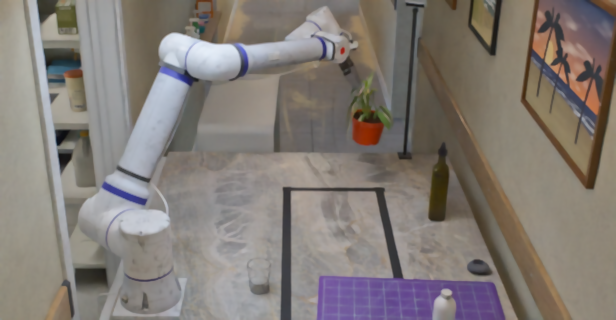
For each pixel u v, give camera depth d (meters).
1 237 1.852
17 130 1.957
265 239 2.888
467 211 3.096
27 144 2.031
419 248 2.838
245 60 2.518
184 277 2.655
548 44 2.381
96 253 4.055
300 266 2.723
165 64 2.533
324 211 3.087
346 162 3.505
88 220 2.511
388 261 2.757
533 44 2.530
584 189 2.111
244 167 3.449
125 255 2.395
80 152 3.835
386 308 2.497
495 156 3.035
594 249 2.039
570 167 2.157
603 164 1.983
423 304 2.518
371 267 2.721
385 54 6.639
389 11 6.380
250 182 3.315
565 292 2.253
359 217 3.045
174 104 2.530
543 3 2.431
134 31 3.399
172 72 2.519
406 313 2.473
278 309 2.493
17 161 1.958
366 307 2.501
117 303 2.489
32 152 2.071
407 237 2.909
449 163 3.503
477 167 3.237
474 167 3.291
